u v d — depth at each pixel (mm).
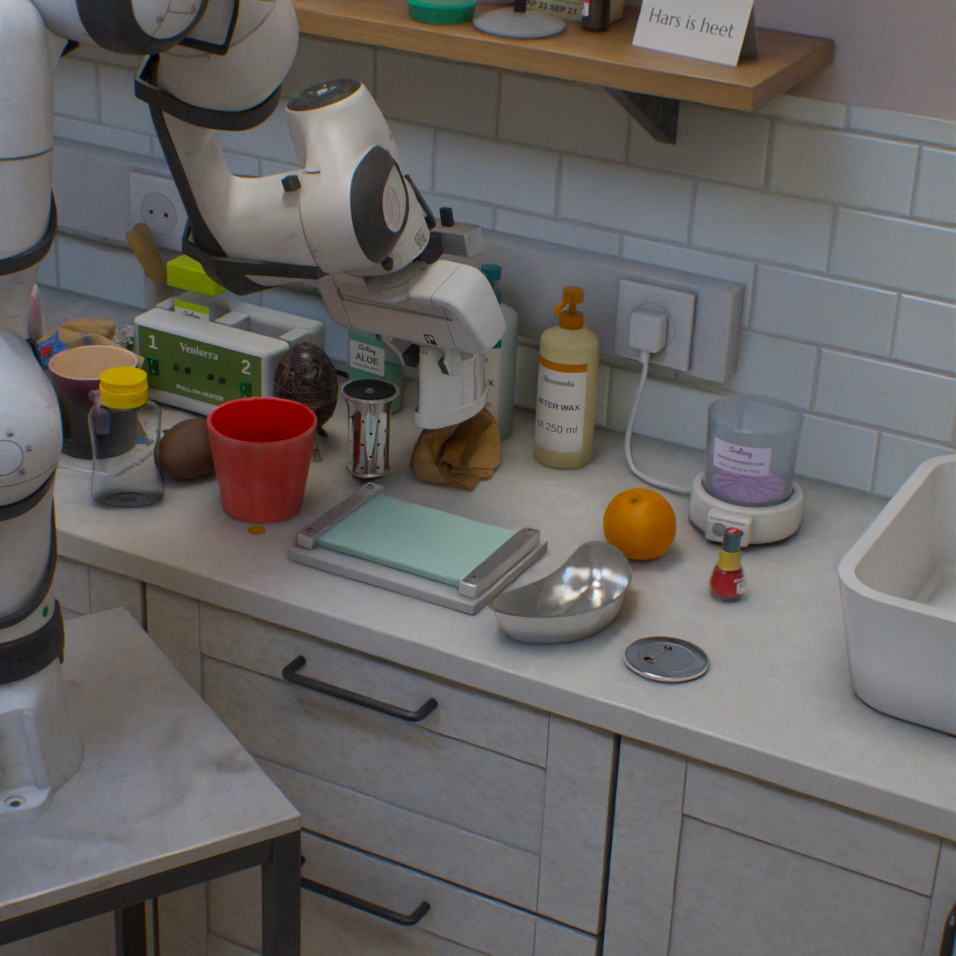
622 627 1828
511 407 2165
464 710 1811
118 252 2449
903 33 1901
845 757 1654
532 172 2136
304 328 2177
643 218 2094
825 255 2013
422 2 1921
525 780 1814
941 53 1891
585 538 1980
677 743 1697
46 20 1430
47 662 1599
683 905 1781
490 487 2072
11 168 1412
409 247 1870
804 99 1962
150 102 1629
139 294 2459
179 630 1944
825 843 1679
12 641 1568
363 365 2202
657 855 1769
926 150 1924
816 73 1956
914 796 1608
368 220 1737
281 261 1762
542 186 2137
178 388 2188
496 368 2126
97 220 2397
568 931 1852
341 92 1782
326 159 1755
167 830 1591
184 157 1679
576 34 1906
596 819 1786
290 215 1745
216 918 2083
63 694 1644
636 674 1756
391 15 1943
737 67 1820
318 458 2109
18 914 1512
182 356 2168
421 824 1889
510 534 1934
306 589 1867
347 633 1827
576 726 1757
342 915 1992
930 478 1870
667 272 2086
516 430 2199
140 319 2182
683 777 1723
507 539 1924
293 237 1748
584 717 1734
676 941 1801
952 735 1690
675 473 2119
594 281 2107
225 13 1524
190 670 1958
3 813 1588
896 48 1910
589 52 1847
